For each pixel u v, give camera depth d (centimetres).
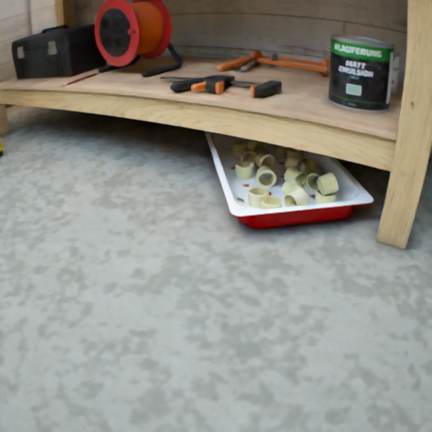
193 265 74.0
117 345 57.6
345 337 57.3
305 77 104.0
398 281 67.3
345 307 62.9
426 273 68.5
